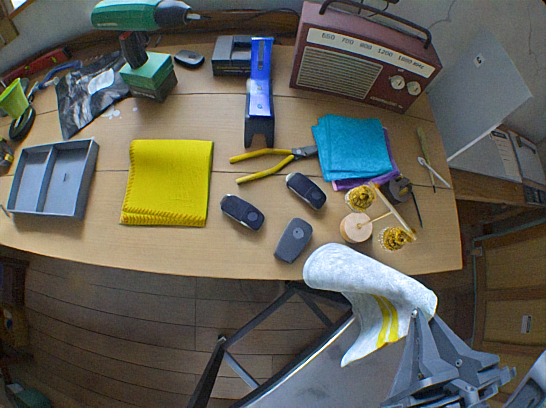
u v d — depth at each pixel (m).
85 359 0.983
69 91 0.416
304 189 0.376
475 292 1.221
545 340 0.496
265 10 0.498
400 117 0.453
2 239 0.321
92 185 0.370
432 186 0.416
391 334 0.187
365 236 0.352
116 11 0.219
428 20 0.451
